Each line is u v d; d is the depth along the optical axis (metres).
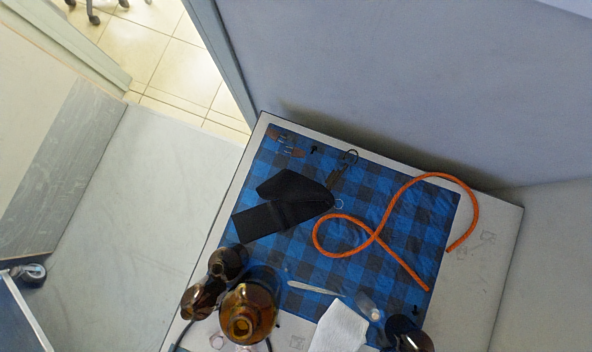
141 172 1.534
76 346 1.398
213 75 1.623
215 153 1.552
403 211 0.612
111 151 1.551
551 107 0.367
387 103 0.514
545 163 0.510
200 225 1.492
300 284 0.585
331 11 0.349
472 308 0.583
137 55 1.639
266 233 0.602
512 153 0.520
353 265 0.594
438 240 0.603
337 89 0.534
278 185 0.609
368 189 0.619
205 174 1.534
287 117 0.801
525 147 0.483
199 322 0.577
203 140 1.563
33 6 1.022
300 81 0.559
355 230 0.605
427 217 0.610
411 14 0.309
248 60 0.557
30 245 1.314
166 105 1.593
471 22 0.292
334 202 0.603
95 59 1.342
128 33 1.660
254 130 0.640
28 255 1.324
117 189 1.519
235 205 0.613
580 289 0.447
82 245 1.473
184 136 1.566
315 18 0.372
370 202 0.614
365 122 0.631
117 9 1.683
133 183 1.524
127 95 1.601
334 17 0.357
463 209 0.615
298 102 0.666
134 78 1.617
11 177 1.119
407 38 0.345
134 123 1.576
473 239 0.605
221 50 0.535
